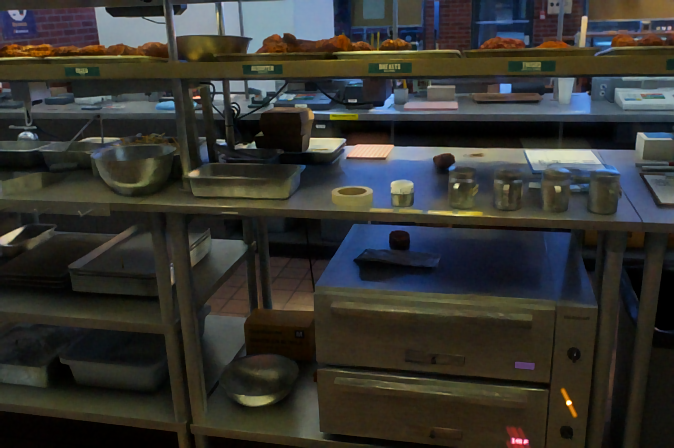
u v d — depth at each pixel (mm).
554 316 1704
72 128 4136
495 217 1633
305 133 2277
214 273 2364
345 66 1674
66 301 2179
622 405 2162
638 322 1681
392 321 1813
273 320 2460
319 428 2057
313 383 2301
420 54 1686
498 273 1901
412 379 1857
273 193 1822
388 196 1831
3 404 2254
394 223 3880
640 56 1515
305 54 1744
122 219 4267
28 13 5926
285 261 4073
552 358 1751
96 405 2218
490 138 4305
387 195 1841
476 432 1866
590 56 1539
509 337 1751
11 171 2274
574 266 1931
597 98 3811
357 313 1791
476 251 2071
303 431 2046
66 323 2080
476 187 1705
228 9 4586
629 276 2220
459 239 2179
